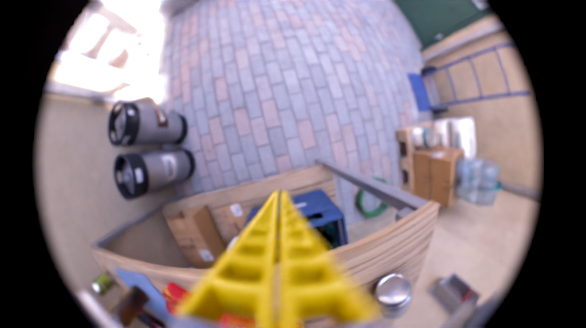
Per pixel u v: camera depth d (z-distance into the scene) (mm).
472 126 540
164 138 711
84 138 235
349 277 157
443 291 200
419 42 911
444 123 730
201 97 915
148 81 849
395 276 147
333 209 527
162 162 621
